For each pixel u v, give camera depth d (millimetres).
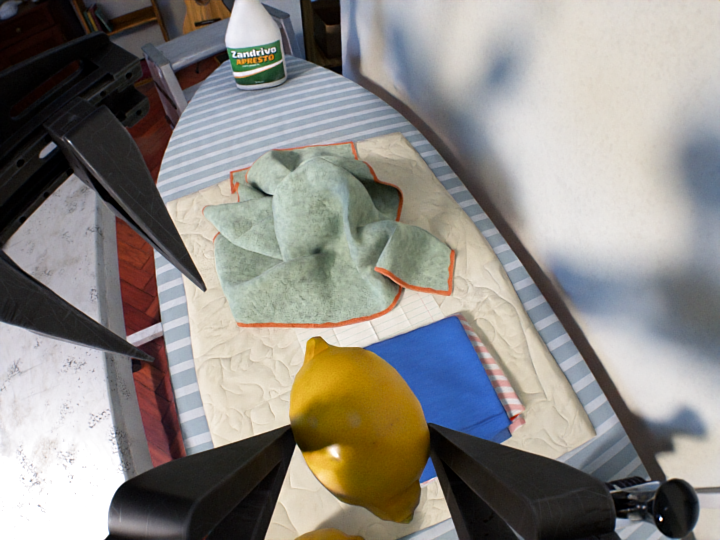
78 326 95
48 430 215
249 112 463
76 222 321
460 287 322
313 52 1646
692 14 132
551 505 57
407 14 411
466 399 263
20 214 114
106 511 191
